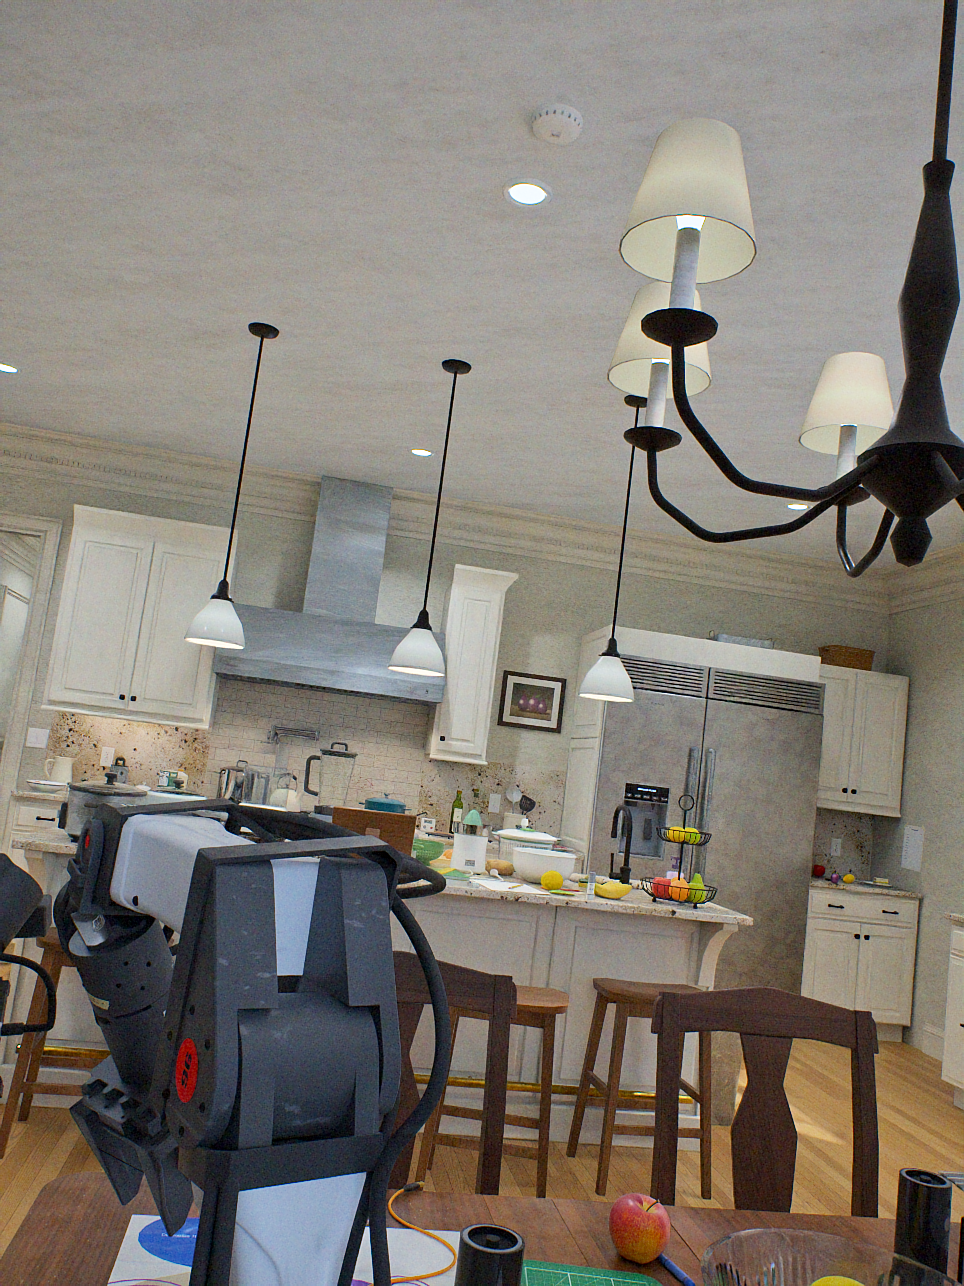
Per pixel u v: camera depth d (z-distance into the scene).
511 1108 3.818
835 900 6.270
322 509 6.289
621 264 3.333
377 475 6.168
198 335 4.361
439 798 6.528
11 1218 2.738
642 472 5.472
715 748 6.163
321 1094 0.449
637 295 1.229
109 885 0.624
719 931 3.848
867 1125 1.816
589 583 6.860
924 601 6.800
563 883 4.190
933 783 6.450
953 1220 3.552
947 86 1.084
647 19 2.264
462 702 6.289
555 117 2.587
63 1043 3.600
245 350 4.462
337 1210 0.439
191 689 6.022
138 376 4.960
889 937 6.319
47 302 4.213
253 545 6.503
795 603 7.101
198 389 5.038
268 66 2.578
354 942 0.484
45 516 6.304
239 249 3.555
